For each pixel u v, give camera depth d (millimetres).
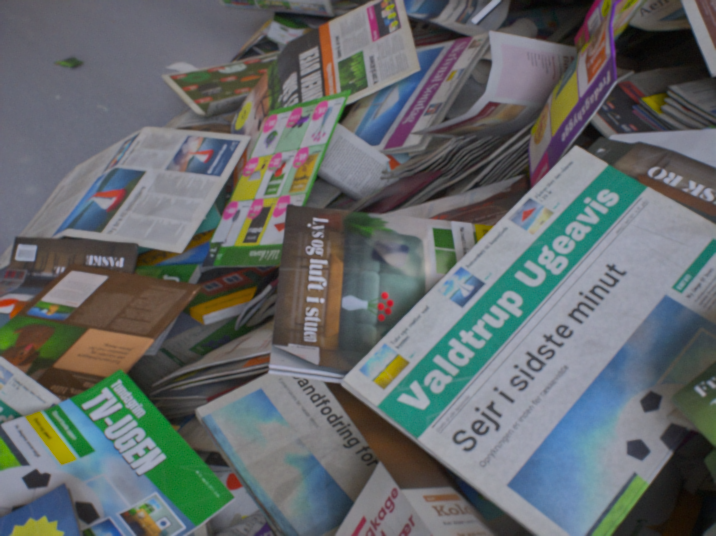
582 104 897
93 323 1198
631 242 706
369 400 644
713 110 993
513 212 727
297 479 851
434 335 669
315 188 1459
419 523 692
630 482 601
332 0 2555
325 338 734
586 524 588
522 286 689
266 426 906
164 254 1491
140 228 1373
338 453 873
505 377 648
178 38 2649
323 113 1366
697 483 726
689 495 717
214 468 1056
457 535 559
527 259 702
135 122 2082
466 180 1175
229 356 1062
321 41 1593
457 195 1125
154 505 873
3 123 2094
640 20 1046
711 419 527
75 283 1281
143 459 911
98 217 1400
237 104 1760
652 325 663
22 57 2522
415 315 679
